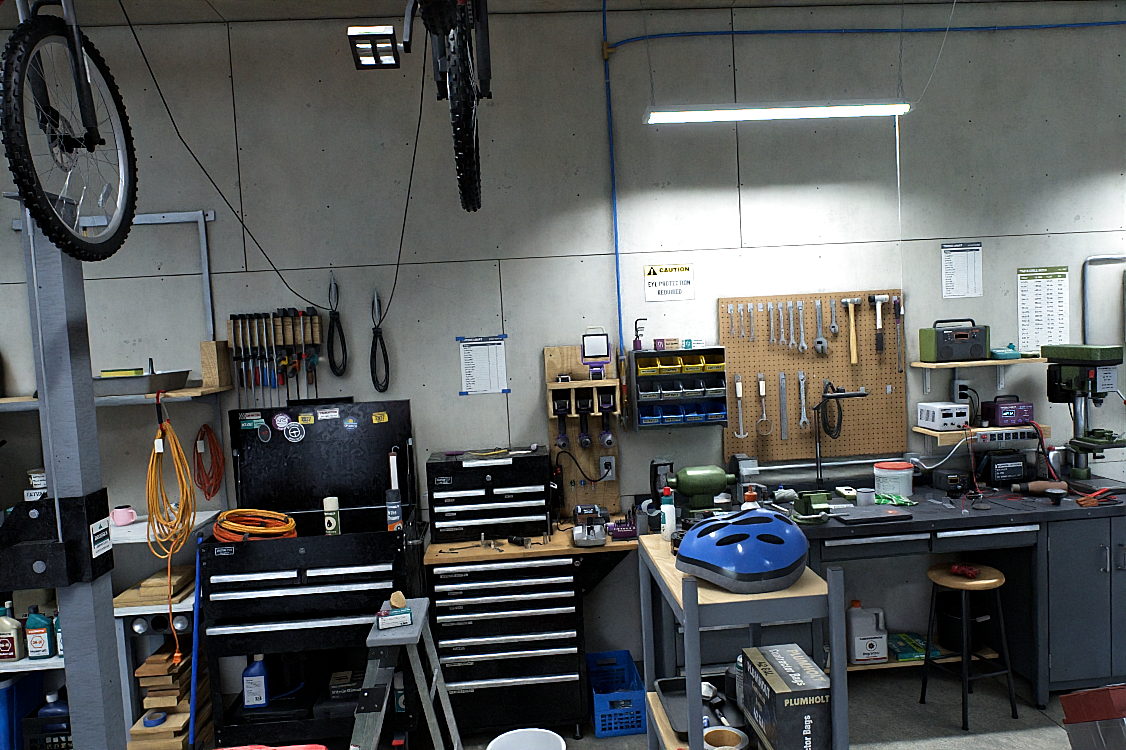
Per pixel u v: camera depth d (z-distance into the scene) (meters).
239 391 3.961
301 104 3.901
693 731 1.493
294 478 3.870
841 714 1.511
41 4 2.157
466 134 1.962
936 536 3.533
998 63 4.135
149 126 3.856
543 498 3.754
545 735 3.155
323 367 3.983
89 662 2.550
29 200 2.019
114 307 3.895
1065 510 3.564
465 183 2.065
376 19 3.902
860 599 4.255
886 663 3.909
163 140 3.864
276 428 3.846
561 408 3.904
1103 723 1.531
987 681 3.962
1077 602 3.632
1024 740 3.408
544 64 3.972
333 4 3.722
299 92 3.897
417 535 3.854
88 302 3.885
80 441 2.523
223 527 3.479
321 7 3.749
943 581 3.574
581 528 3.746
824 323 4.126
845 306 4.127
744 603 1.509
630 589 4.163
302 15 3.829
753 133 4.066
